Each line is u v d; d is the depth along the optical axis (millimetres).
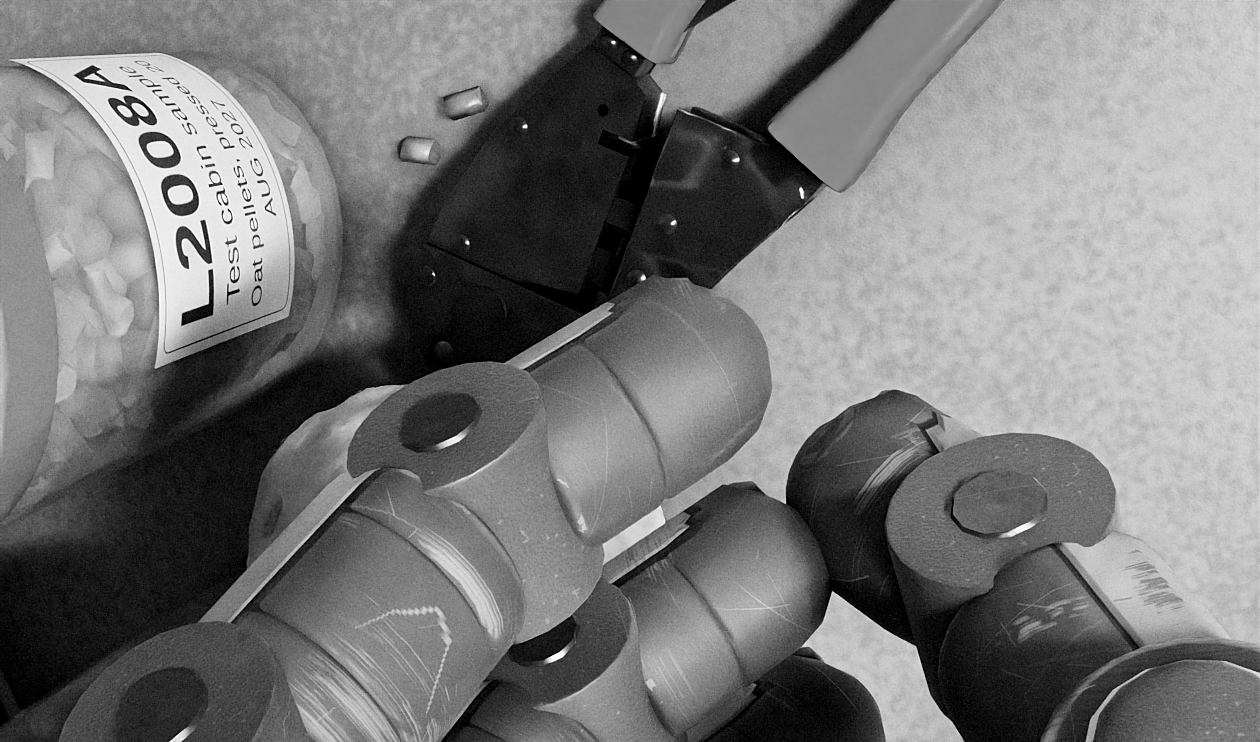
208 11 307
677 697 157
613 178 298
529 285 310
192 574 336
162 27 307
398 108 313
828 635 341
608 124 296
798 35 312
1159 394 330
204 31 308
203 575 336
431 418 136
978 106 316
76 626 339
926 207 320
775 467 332
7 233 193
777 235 321
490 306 302
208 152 260
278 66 310
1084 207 321
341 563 119
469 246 301
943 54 293
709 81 314
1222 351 328
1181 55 314
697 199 299
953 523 158
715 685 161
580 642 152
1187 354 328
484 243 301
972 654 147
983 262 323
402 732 119
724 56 313
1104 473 162
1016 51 314
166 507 332
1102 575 149
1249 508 336
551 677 148
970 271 323
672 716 158
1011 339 327
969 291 324
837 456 172
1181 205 321
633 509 145
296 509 247
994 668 144
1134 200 321
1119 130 318
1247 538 337
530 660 150
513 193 299
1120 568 150
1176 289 325
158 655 111
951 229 321
